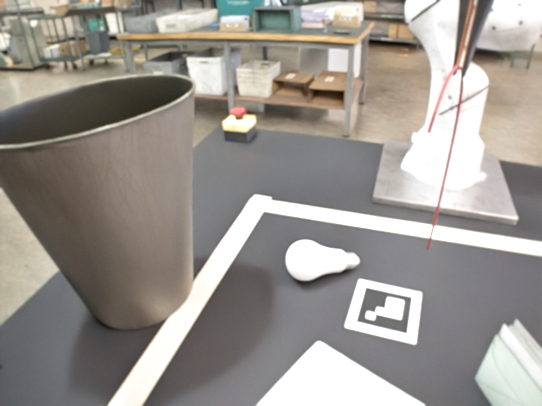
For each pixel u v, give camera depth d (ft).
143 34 10.612
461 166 2.507
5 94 16.002
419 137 2.627
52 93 1.579
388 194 2.529
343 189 2.701
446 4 2.073
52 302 1.863
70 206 1.265
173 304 1.769
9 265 6.365
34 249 6.735
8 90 16.562
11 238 7.028
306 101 10.564
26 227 7.327
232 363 1.574
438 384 1.445
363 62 11.919
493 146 9.845
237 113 3.305
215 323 1.755
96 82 1.676
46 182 1.192
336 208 2.508
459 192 2.527
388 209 2.481
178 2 20.294
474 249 2.118
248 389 1.471
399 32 20.386
